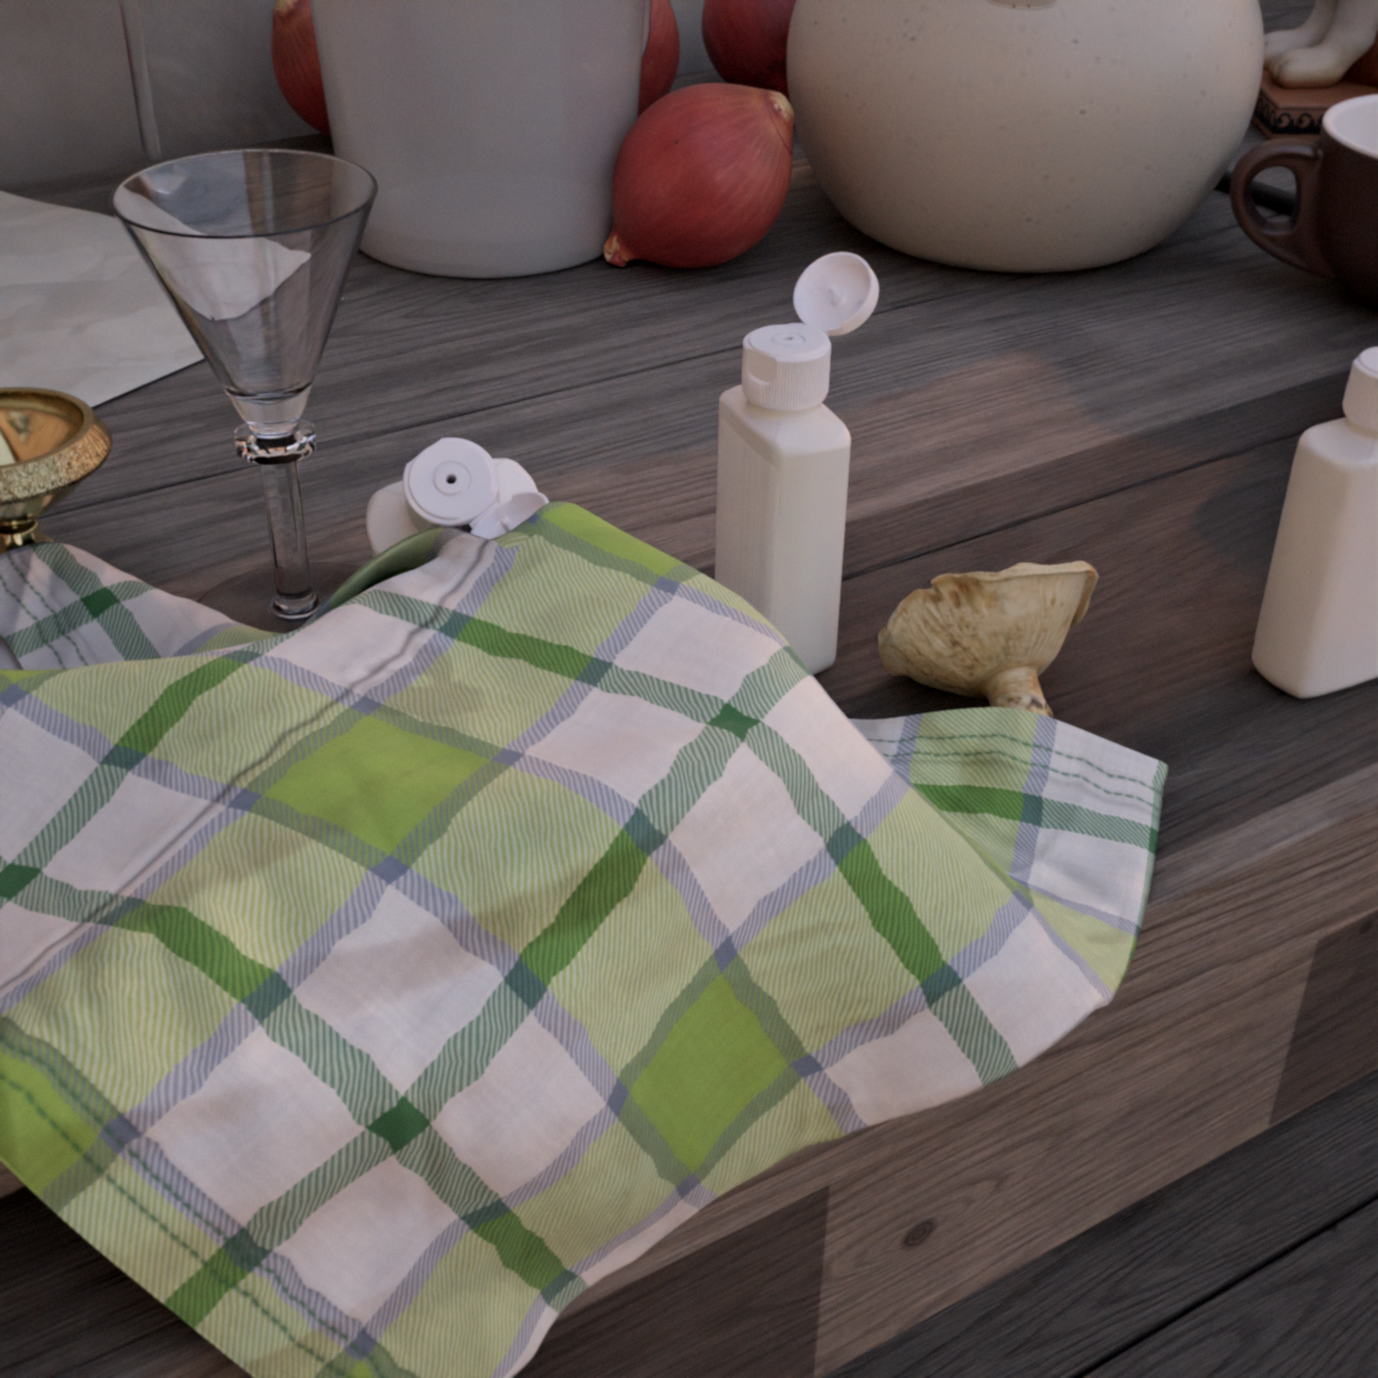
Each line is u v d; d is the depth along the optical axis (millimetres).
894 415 666
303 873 343
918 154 730
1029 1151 521
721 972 373
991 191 729
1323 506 483
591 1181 364
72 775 376
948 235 755
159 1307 344
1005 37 700
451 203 745
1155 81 707
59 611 517
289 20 861
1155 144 721
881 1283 512
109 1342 337
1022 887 430
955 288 767
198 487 613
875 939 380
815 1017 384
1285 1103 596
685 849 360
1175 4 707
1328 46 940
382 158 740
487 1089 343
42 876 358
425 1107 337
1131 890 444
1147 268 789
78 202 840
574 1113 356
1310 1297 1125
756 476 490
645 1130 370
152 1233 318
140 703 384
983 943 386
